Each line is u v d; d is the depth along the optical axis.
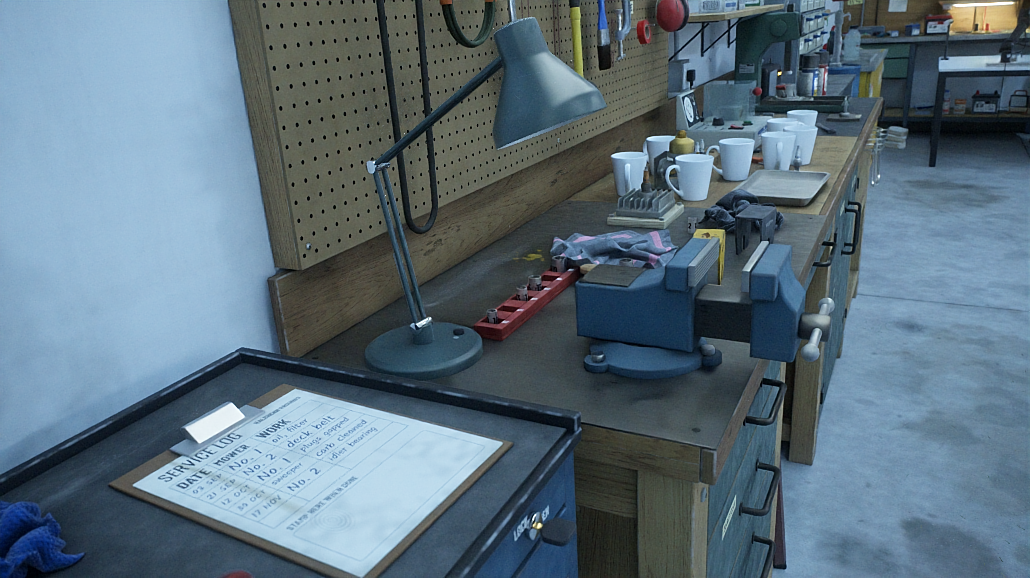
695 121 2.468
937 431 2.480
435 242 1.421
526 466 0.723
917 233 4.425
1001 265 3.856
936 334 3.156
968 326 3.209
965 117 6.754
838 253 2.368
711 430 0.875
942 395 2.692
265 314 1.103
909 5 7.082
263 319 1.101
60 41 0.803
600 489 0.963
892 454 2.376
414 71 1.269
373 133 1.192
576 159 1.966
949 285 3.648
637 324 1.022
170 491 0.711
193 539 0.651
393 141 1.239
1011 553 1.938
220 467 0.744
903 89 7.346
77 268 0.845
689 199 1.850
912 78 7.213
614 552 1.043
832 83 3.882
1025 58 6.010
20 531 0.635
